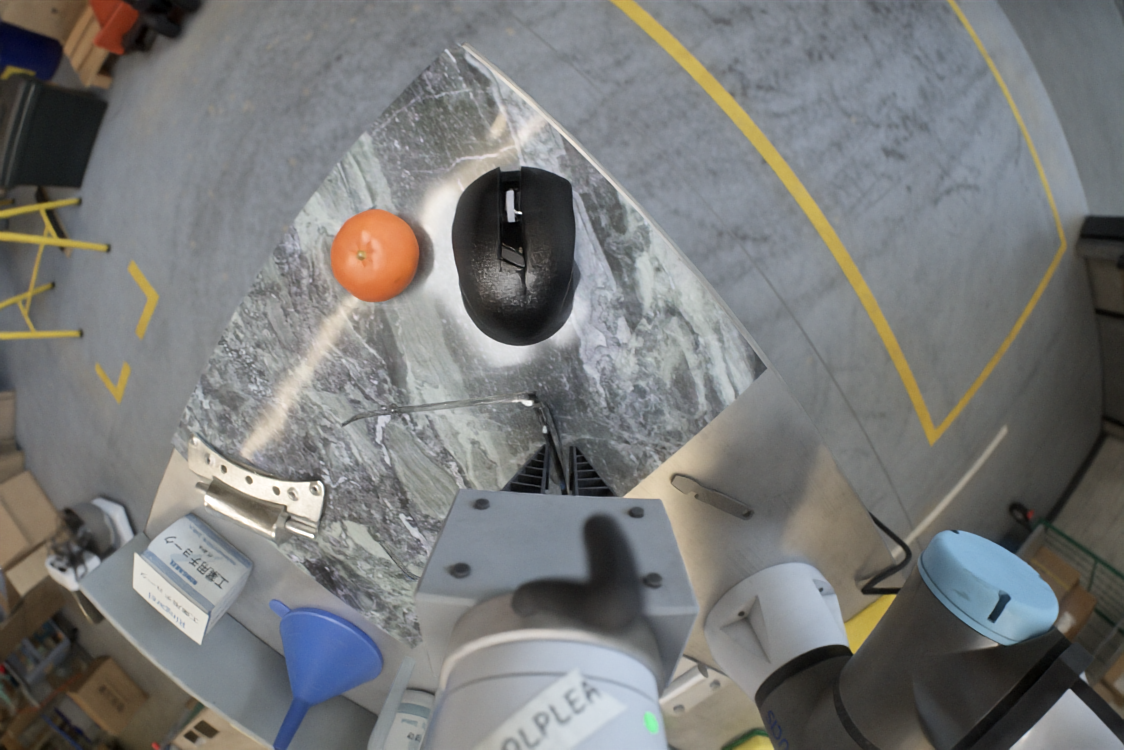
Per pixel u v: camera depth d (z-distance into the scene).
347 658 0.299
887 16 0.794
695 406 0.260
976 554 0.138
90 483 1.273
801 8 0.820
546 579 0.065
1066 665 0.061
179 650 0.251
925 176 0.951
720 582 0.304
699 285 0.238
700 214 1.013
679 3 0.840
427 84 0.203
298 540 0.291
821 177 0.974
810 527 0.291
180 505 0.287
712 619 0.306
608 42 0.882
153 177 0.930
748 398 0.260
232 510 0.258
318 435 0.264
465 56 0.199
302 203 0.990
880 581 0.305
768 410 0.262
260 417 0.261
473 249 0.202
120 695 1.651
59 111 0.629
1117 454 1.088
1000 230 0.982
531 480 0.208
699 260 1.048
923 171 0.947
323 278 0.235
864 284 1.058
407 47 0.876
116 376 1.123
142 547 0.287
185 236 0.996
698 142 0.959
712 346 0.249
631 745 0.066
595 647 0.089
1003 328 1.089
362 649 0.312
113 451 1.217
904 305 1.074
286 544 0.293
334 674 0.285
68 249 0.957
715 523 0.287
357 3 0.823
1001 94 0.821
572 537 0.140
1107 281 0.889
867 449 1.215
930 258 1.027
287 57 0.859
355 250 0.196
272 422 0.262
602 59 0.896
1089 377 1.152
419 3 0.836
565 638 0.089
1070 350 1.110
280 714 0.285
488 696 0.076
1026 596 0.100
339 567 0.298
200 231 0.995
